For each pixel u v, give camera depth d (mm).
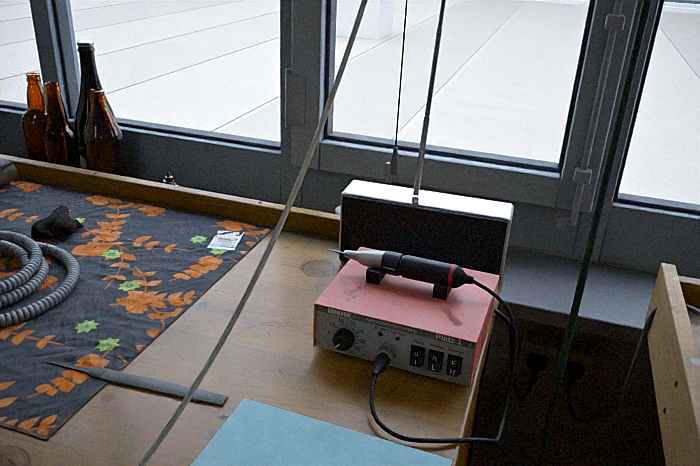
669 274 839
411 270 727
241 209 1034
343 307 696
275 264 912
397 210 855
